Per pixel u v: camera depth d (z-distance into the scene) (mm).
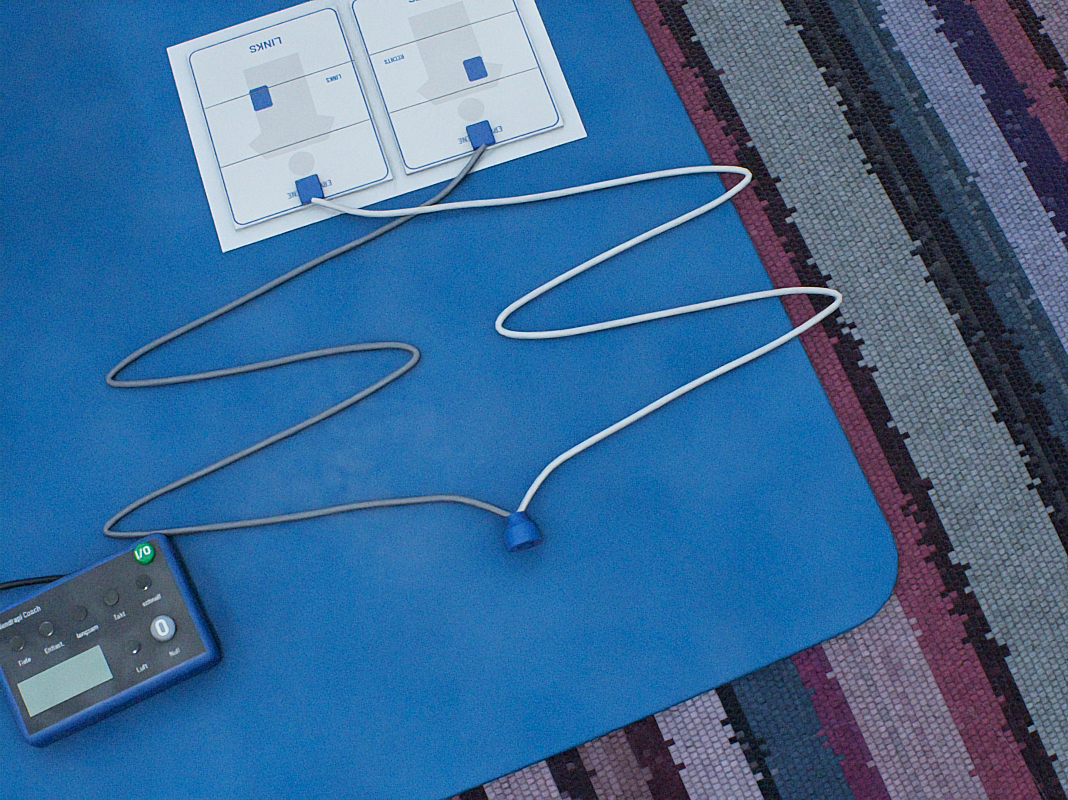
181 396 1022
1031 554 987
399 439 1011
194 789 954
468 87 1072
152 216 1056
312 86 1075
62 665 951
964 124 1069
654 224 1046
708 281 1035
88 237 1054
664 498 997
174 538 996
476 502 992
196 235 1052
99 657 952
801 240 1048
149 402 1021
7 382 1027
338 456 1009
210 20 1096
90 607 961
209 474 1007
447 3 1090
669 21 1094
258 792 953
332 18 1089
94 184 1064
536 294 1031
